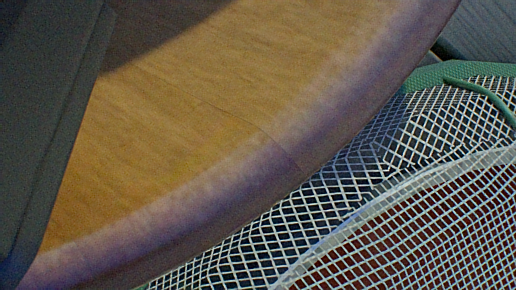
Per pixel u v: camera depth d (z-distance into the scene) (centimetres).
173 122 20.3
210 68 21.0
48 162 5.6
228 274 36.0
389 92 19.6
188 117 20.2
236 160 19.0
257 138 19.1
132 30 22.8
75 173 19.8
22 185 5.1
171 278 31.7
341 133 19.4
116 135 20.5
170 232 18.5
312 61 19.7
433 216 39.5
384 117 35.1
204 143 19.5
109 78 22.0
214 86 20.6
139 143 20.1
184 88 20.9
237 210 18.9
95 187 19.3
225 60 21.0
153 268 18.4
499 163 38.1
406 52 19.6
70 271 17.8
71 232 18.2
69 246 18.0
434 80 38.0
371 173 39.0
